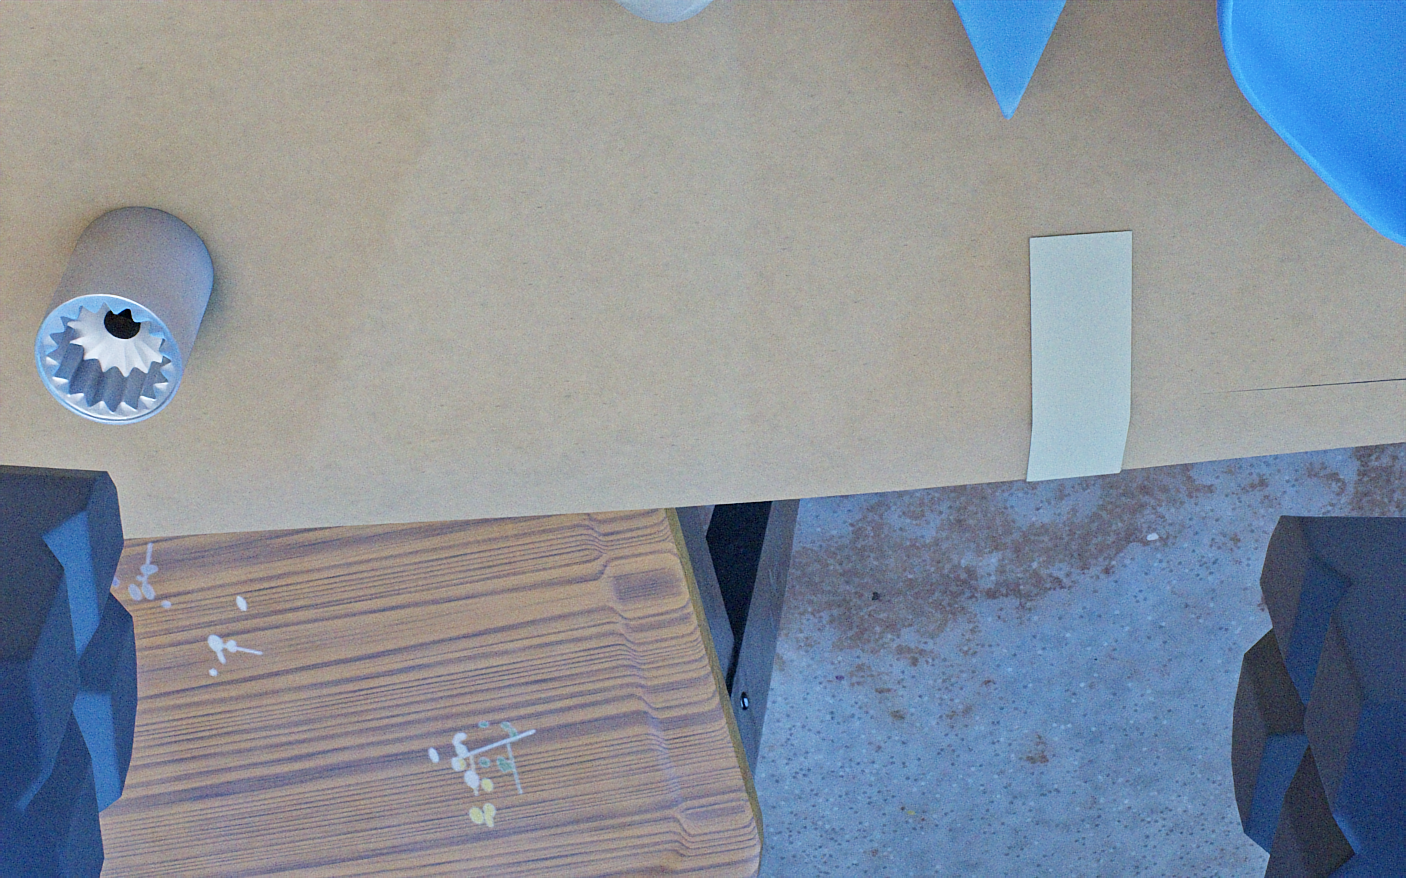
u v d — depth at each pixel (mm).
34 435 585
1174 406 581
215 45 529
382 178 547
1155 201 549
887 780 1827
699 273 560
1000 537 1703
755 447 589
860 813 1845
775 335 569
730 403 580
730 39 528
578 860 1003
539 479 597
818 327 568
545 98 536
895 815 1846
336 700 957
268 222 553
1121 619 1743
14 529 106
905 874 1880
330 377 576
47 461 589
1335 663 104
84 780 109
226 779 980
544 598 929
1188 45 528
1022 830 1855
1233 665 1767
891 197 549
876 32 527
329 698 956
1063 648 1757
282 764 975
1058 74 532
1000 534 1702
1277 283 561
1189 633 1750
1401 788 102
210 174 546
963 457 596
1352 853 105
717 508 1316
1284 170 545
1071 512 1692
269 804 988
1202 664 1766
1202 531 1700
